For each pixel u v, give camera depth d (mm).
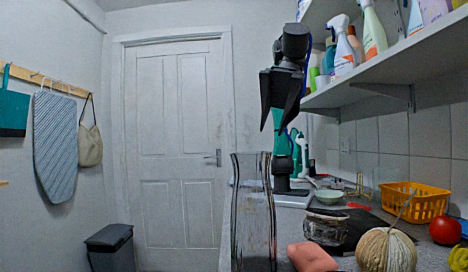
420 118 515
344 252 333
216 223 1612
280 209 622
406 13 509
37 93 872
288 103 388
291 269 315
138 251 1625
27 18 797
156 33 1518
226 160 1568
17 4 716
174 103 1599
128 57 1596
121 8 1515
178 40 1569
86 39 1324
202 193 1611
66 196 1068
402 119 591
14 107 738
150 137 1608
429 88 476
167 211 1618
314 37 952
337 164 1054
